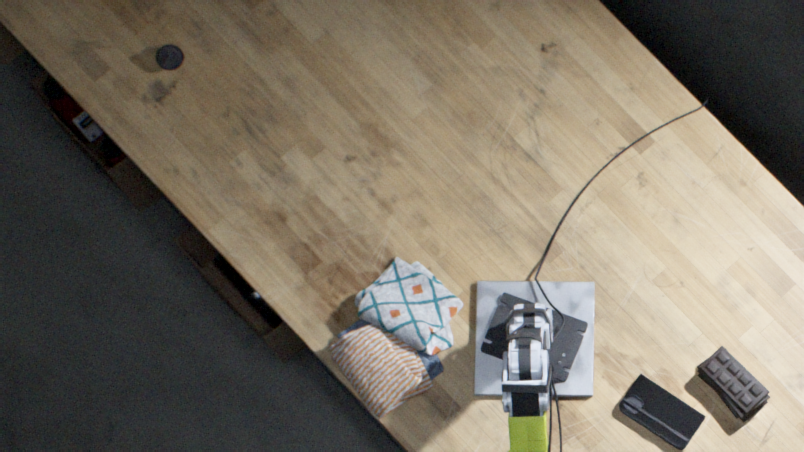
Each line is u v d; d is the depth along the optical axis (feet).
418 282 11.936
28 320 14.642
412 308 11.836
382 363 11.672
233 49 12.316
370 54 12.318
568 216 12.102
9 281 14.705
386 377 11.654
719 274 12.029
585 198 12.128
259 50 12.317
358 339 11.715
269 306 12.692
